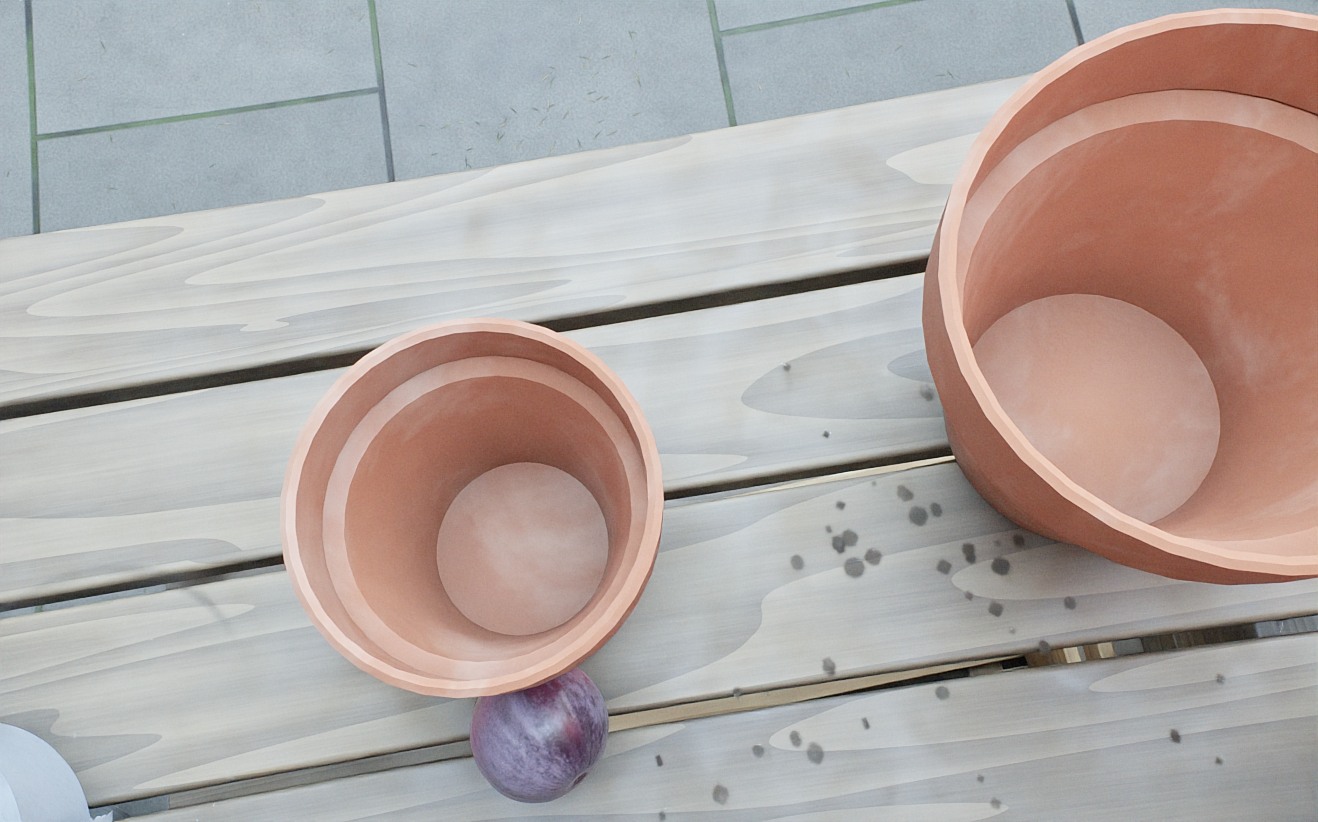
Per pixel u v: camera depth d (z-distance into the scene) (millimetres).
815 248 505
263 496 488
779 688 457
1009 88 521
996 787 441
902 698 451
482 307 506
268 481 490
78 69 1531
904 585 463
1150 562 333
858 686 1001
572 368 394
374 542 417
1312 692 445
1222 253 435
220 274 517
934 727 448
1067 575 461
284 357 505
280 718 462
